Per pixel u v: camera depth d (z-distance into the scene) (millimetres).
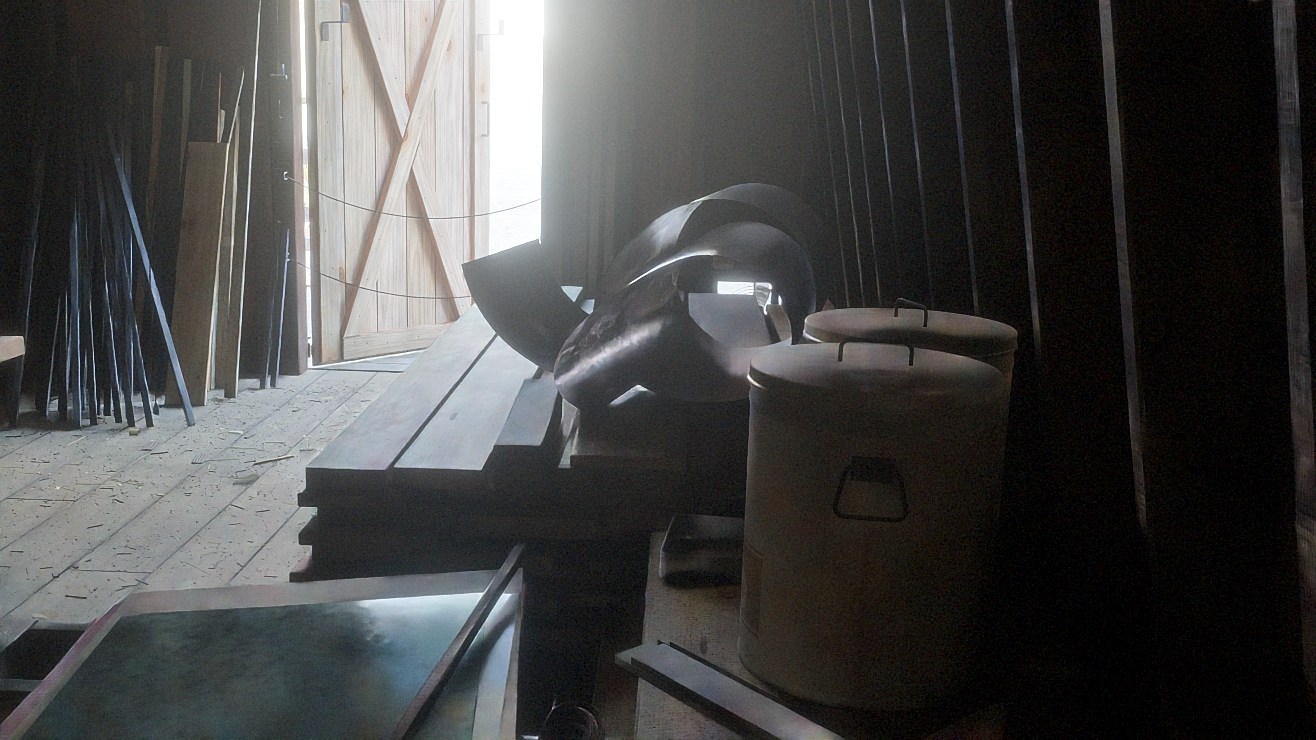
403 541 2217
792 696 1630
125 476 3726
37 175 4566
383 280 5406
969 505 1585
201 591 1653
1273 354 1371
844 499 1549
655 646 1531
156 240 4743
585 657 2353
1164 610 1451
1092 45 1722
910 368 1641
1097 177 1758
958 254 2589
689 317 3449
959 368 1654
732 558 1989
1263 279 1370
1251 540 1433
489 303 3009
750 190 3095
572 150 5008
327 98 5037
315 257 5137
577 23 4910
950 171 2556
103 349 4737
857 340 1662
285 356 5082
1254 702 1472
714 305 4169
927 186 2562
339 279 5239
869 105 3335
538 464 2257
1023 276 2193
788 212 2970
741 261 2571
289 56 4846
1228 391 1399
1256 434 1408
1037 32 1720
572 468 2291
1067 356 1809
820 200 4959
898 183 2977
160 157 4769
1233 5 1316
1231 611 1450
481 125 5645
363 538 2218
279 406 4597
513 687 1349
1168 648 1460
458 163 5610
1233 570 1440
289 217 4970
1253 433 1408
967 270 2595
